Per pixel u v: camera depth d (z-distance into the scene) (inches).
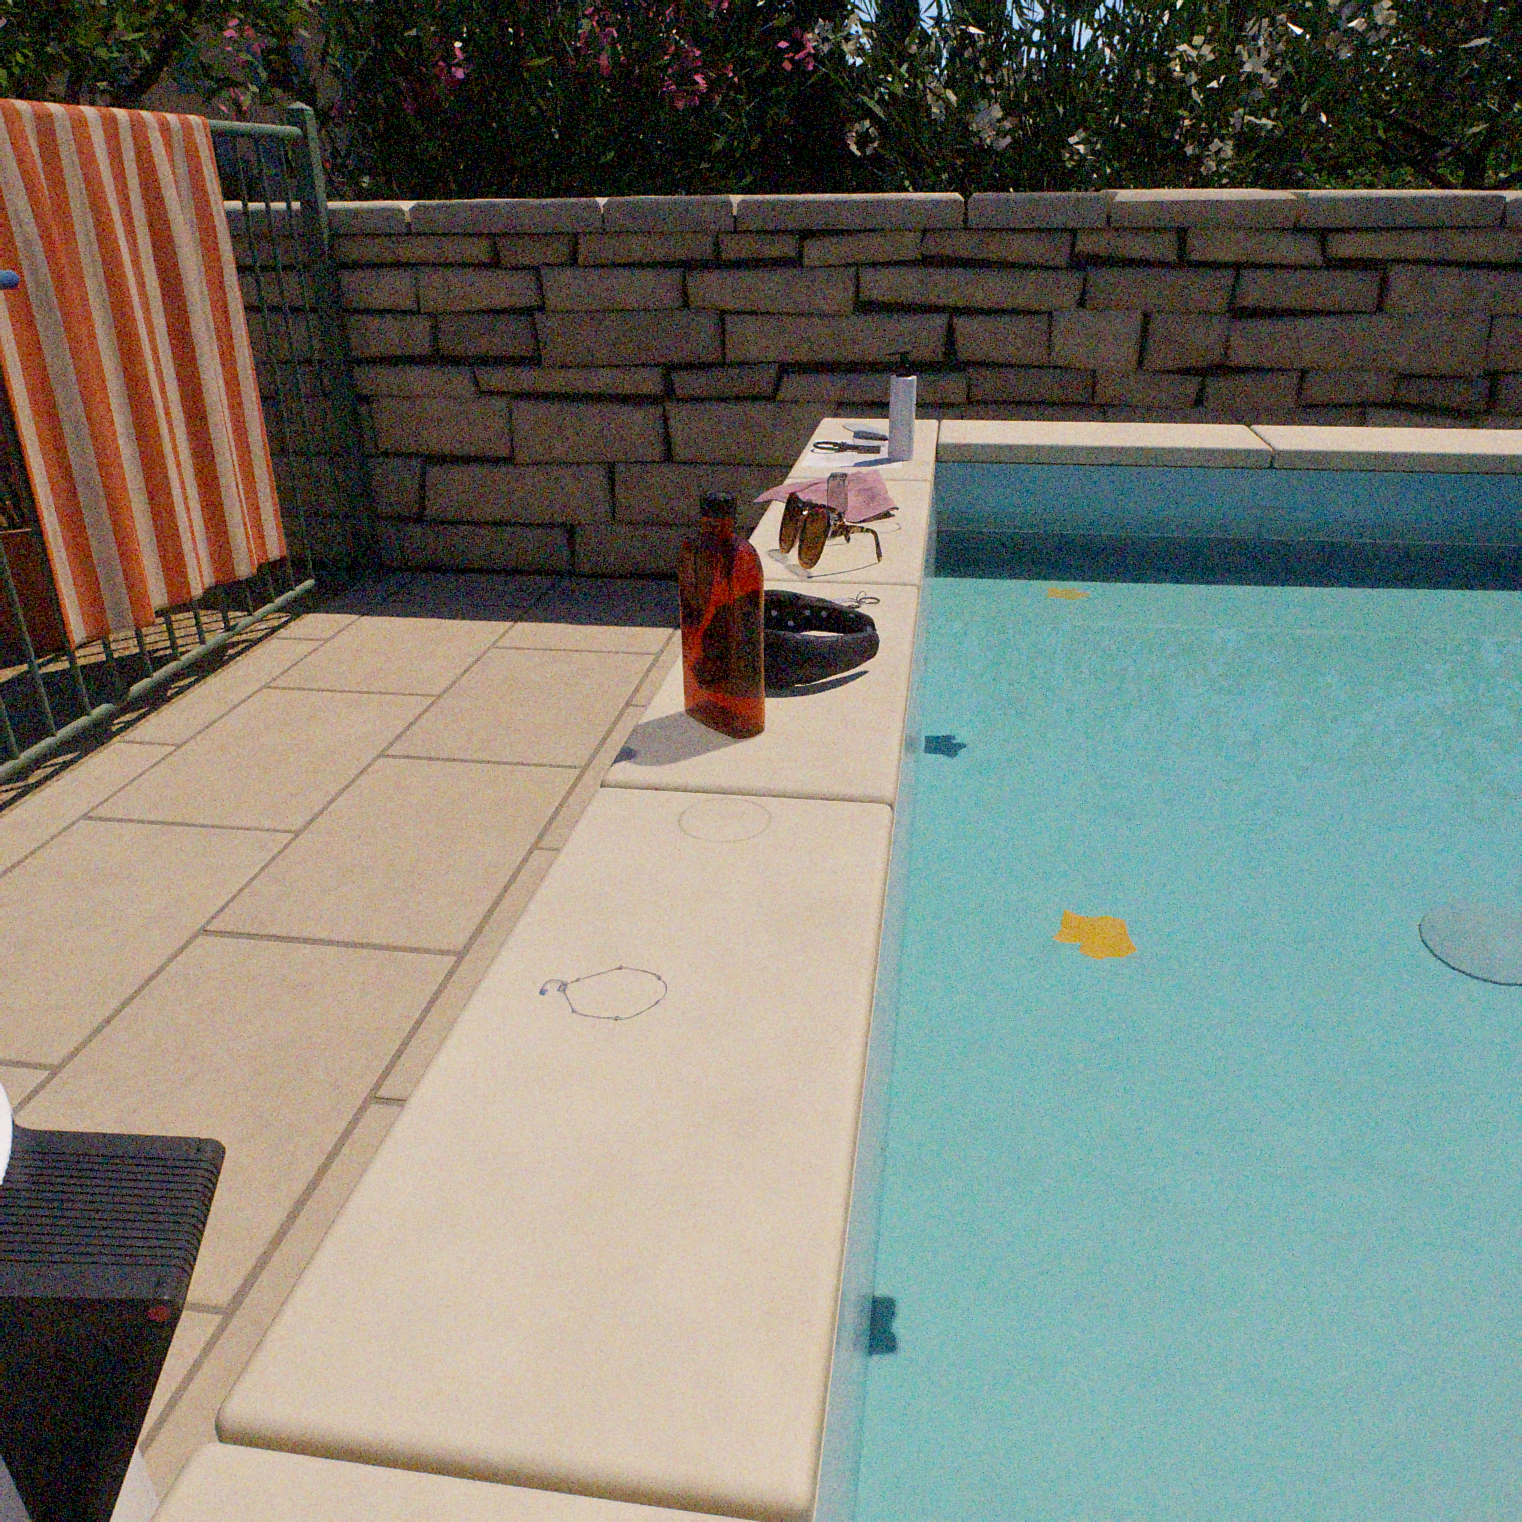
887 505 71.08
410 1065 58.30
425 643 112.75
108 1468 20.35
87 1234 19.72
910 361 117.50
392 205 117.39
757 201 112.03
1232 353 112.35
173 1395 42.43
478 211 116.21
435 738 93.15
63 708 99.64
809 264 114.37
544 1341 20.52
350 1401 19.52
